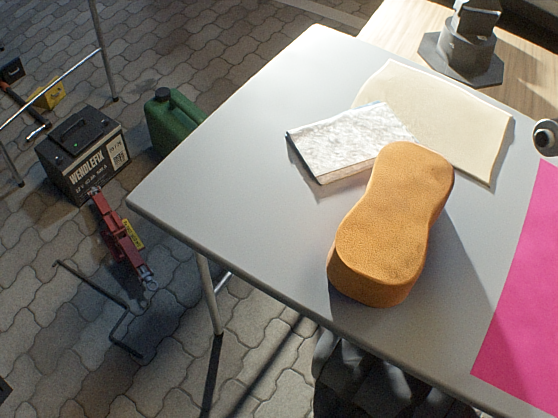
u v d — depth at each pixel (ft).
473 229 2.017
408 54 3.108
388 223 1.776
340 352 3.136
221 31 6.405
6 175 4.775
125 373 3.556
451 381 1.603
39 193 4.629
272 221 2.023
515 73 3.078
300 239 1.973
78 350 3.644
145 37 6.338
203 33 6.375
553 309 1.767
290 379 3.586
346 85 2.578
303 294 1.823
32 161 4.901
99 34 4.648
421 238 1.741
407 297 1.818
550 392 1.543
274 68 2.653
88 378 3.503
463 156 2.272
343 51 2.780
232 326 3.850
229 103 2.463
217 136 2.316
